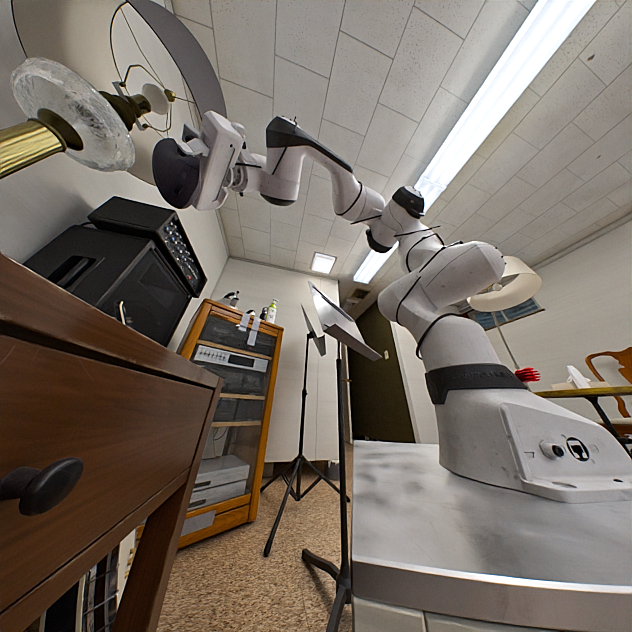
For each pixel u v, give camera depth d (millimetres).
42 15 311
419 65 822
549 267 1873
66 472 74
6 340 64
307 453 1294
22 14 288
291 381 1526
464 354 250
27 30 307
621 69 757
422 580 80
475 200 1385
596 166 1122
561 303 1746
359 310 3079
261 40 773
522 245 1744
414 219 501
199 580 481
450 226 1601
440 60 804
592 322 1532
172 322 791
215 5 689
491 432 194
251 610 413
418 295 348
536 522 114
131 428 138
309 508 884
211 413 331
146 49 647
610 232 1490
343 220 1592
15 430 69
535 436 181
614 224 1459
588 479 158
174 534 236
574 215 1436
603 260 1513
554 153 1085
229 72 860
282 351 1639
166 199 292
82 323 90
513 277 2167
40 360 76
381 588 81
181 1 677
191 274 856
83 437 100
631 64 738
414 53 791
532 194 1316
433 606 75
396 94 914
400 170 1231
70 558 97
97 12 378
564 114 925
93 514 111
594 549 87
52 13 321
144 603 196
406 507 136
